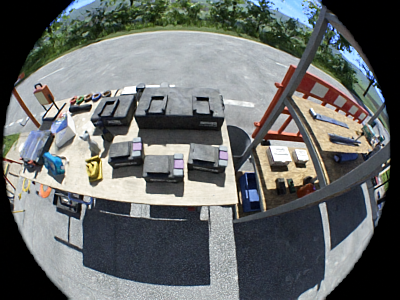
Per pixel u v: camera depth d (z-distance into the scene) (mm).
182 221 1085
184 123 513
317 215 1136
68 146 466
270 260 913
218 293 752
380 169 370
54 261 582
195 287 781
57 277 479
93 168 398
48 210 867
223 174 474
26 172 347
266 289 746
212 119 498
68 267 620
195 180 455
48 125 516
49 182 365
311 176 784
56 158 367
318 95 878
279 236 1037
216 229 1070
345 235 935
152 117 477
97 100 629
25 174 340
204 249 973
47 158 345
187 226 1067
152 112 466
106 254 828
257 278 822
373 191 1129
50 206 899
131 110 549
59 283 442
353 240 853
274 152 783
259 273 849
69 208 957
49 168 367
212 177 465
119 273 758
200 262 910
